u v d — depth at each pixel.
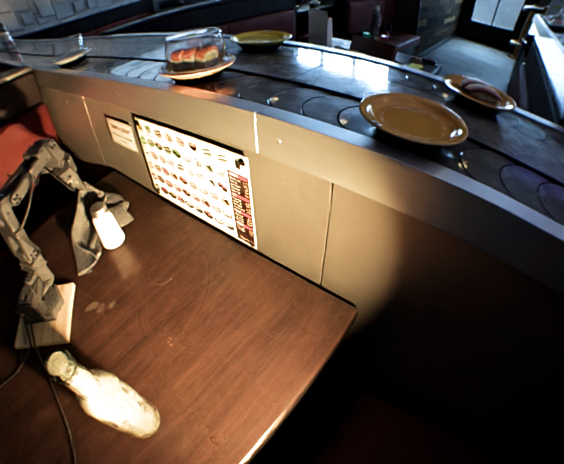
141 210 0.781
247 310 0.586
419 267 0.450
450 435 0.627
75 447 0.392
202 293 0.613
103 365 0.503
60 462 0.373
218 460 0.402
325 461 0.622
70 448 0.390
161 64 0.672
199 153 0.584
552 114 0.546
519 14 5.163
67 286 0.604
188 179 0.667
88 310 0.581
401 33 3.516
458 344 0.491
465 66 4.168
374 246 0.483
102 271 0.650
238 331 0.557
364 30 3.066
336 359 0.812
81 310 0.581
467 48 5.259
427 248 0.420
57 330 0.530
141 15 2.729
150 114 0.608
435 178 0.338
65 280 0.632
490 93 0.456
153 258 0.674
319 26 1.359
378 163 0.375
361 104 0.402
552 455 0.424
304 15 4.205
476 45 5.677
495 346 0.436
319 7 3.224
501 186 0.333
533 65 1.023
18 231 0.459
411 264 0.457
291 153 0.452
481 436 0.625
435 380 0.599
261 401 0.470
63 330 0.531
